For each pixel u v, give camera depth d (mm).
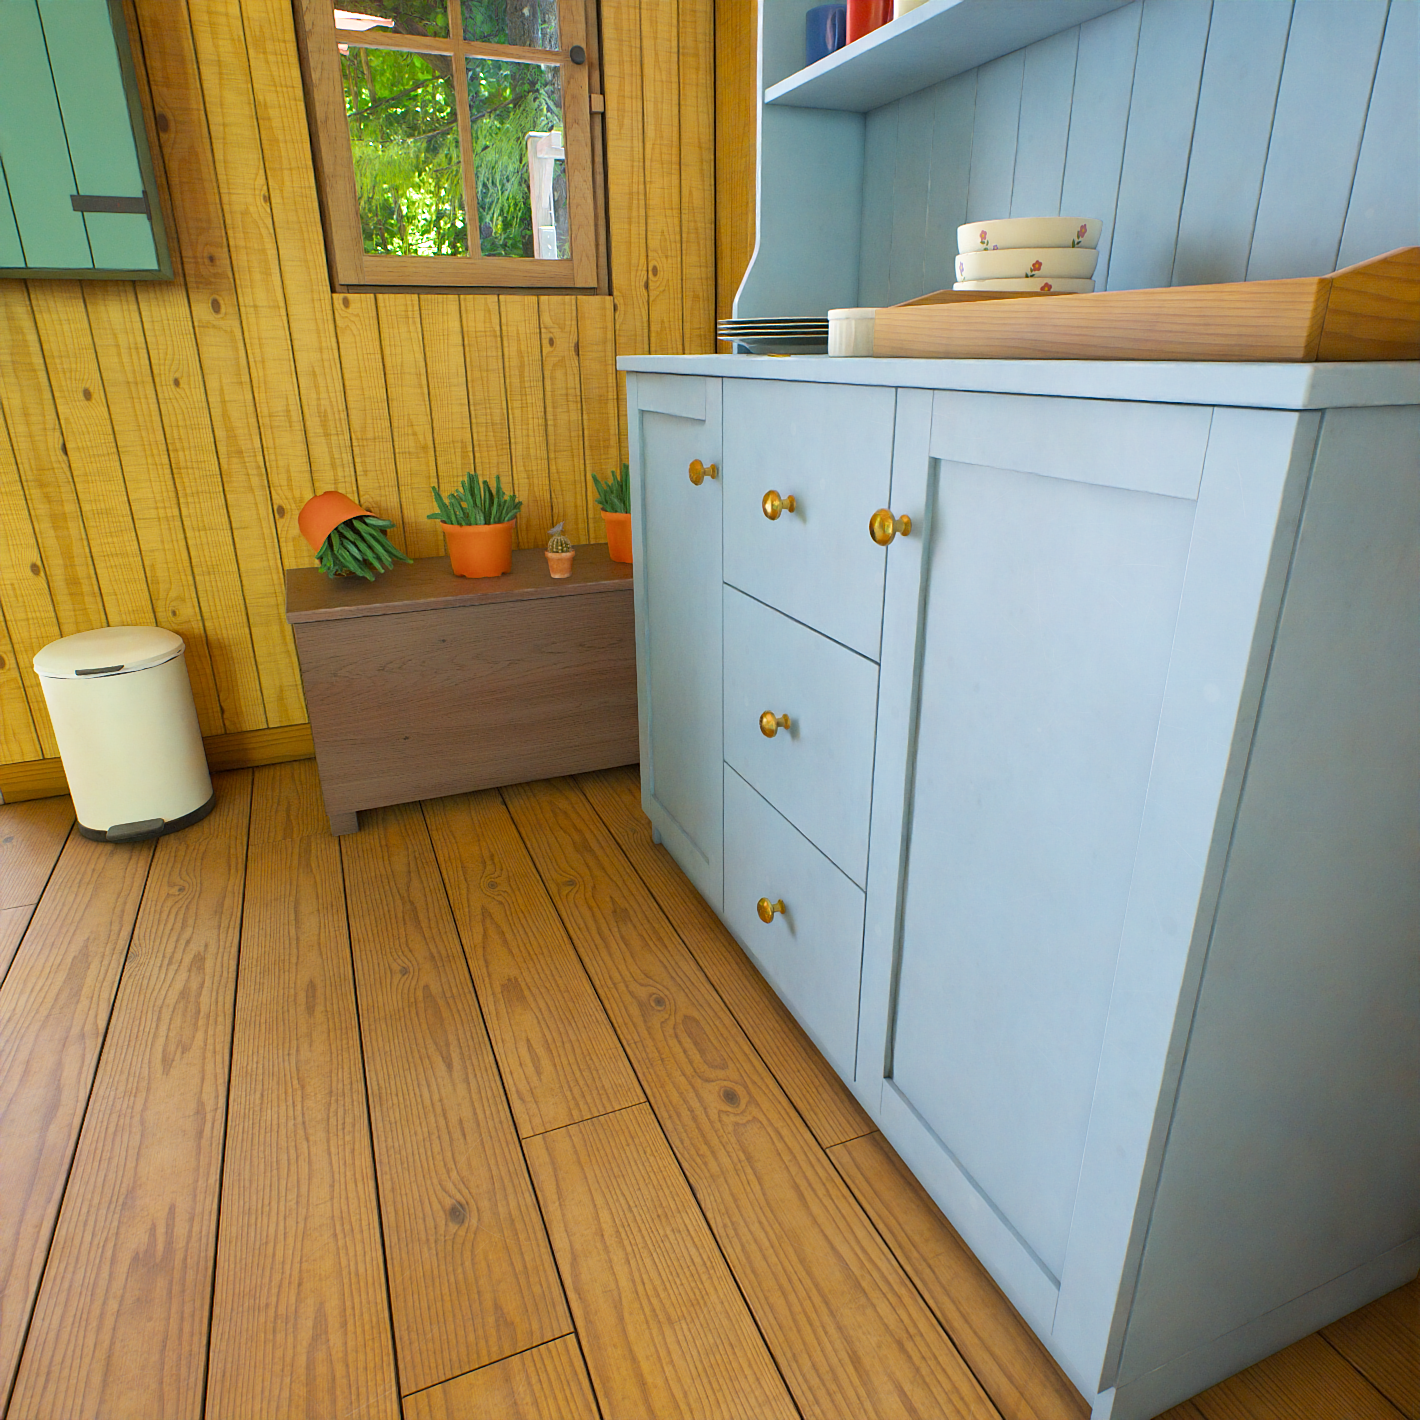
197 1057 1290
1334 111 865
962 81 1307
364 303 1966
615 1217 1047
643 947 1517
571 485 2253
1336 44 855
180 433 1919
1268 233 938
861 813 1023
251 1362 900
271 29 1763
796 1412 853
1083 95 1122
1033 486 720
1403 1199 894
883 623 928
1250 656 563
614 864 1762
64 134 1520
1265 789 608
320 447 2023
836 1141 1144
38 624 1935
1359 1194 854
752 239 2025
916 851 947
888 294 1539
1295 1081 745
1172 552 612
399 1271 987
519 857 1789
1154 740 647
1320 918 682
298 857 1796
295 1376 887
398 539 2145
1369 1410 851
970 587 808
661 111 2060
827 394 963
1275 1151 770
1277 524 535
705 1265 991
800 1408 857
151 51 1709
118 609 1980
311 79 1821
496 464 2172
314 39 1792
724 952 1503
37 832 1900
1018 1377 880
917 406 827
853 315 973
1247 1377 879
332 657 1750
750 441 1143
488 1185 1088
